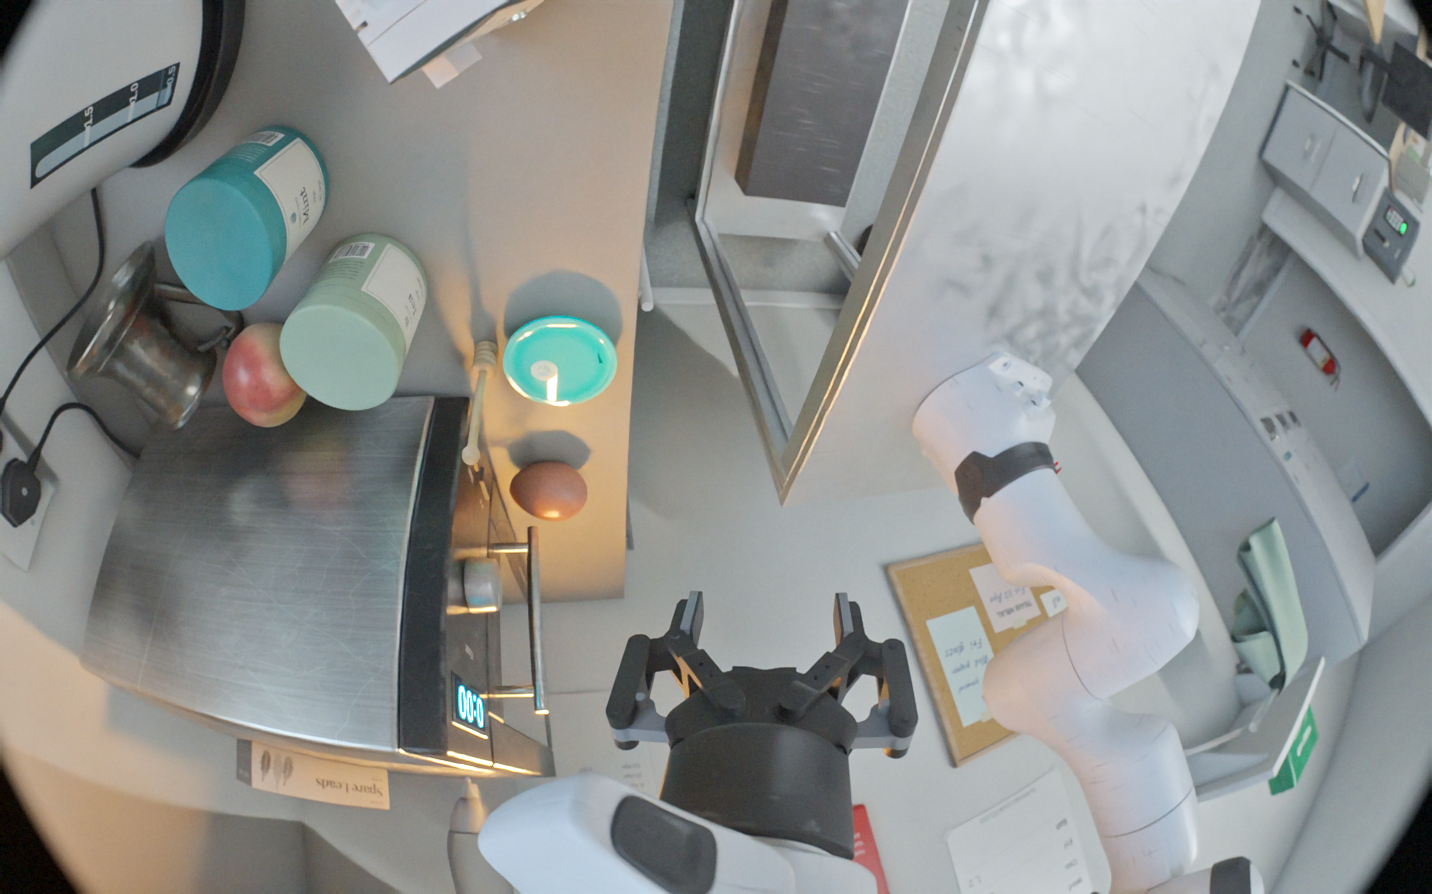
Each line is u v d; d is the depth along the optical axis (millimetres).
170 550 207
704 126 1078
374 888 364
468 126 238
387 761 249
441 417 355
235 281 177
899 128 1152
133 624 155
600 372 383
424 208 267
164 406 212
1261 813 433
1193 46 228
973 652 809
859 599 876
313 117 194
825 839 115
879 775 649
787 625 822
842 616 249
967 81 275
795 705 183
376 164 234
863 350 469
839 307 1517
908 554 960
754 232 1185
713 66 964
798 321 1436
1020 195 357
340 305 217
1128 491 1214
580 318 346
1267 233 1668
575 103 246
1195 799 206
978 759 671
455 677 250
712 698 192
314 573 246
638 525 909
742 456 1063
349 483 297
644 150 279
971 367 525
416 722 209
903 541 980
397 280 263
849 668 214
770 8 759
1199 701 728
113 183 133
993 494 463
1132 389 1343
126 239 168
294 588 234
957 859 537
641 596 816
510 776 430
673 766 153
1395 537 916
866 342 461
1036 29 241
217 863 175
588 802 88
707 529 930
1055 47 251
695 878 84
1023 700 371
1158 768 237
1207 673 784
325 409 333
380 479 306
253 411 259
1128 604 313
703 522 938
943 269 409
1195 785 533
